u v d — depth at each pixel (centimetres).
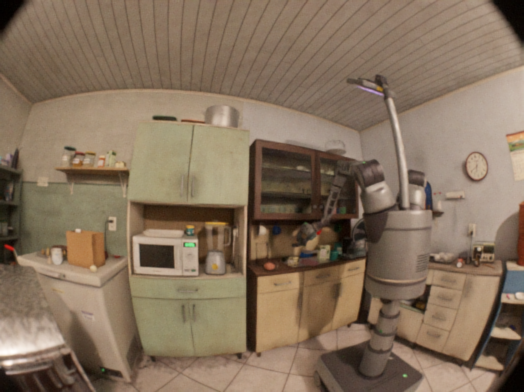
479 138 78.0
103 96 129.3
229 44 105.6
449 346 58.0
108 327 67.9
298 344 143.9
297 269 137.4
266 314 127.0
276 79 148.3
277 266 144.4
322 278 145.8
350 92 153.6
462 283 69.7
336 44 97.3
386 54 92.3
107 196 130.8
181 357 113.9
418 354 82.7
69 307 58.8
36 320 15.5
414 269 59.1
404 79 112.2
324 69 127.8
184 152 119.0
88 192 123.7
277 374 103.4
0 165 46.1
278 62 125.5
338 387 62.1
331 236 201.7
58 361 14.8
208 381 90.9
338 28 81.9
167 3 60.0
